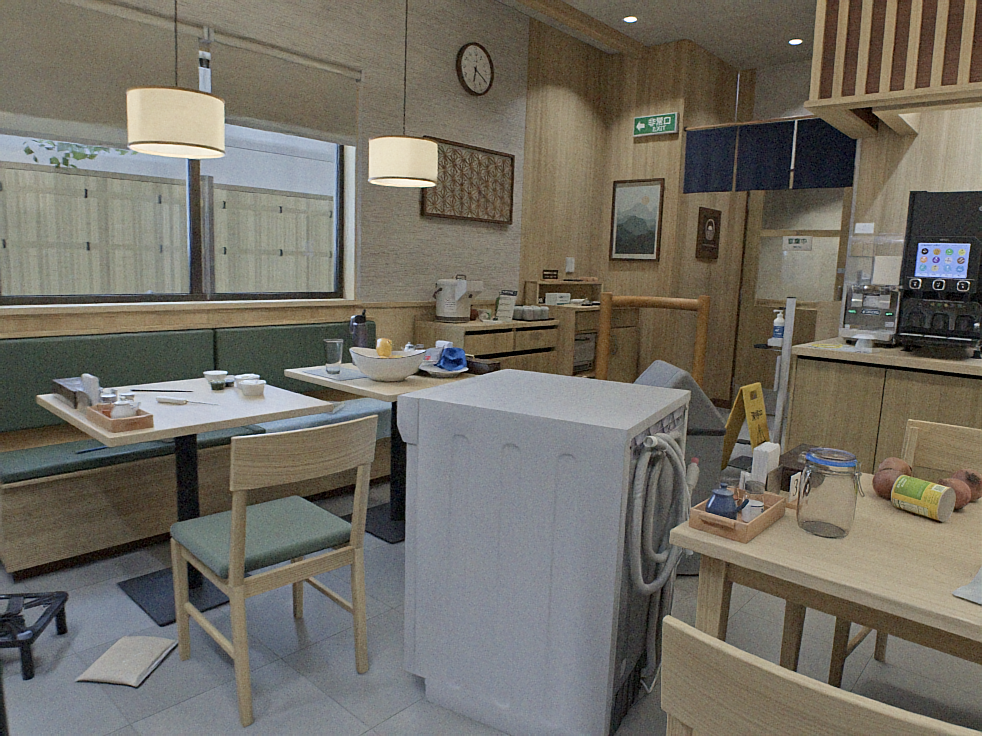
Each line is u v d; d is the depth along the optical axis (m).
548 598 1.647
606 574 1.561
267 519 2.026
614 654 1.611
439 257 4.379
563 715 1.663
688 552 1.895
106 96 2.796
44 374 2.703
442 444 1.755
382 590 2.515
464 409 1.708
